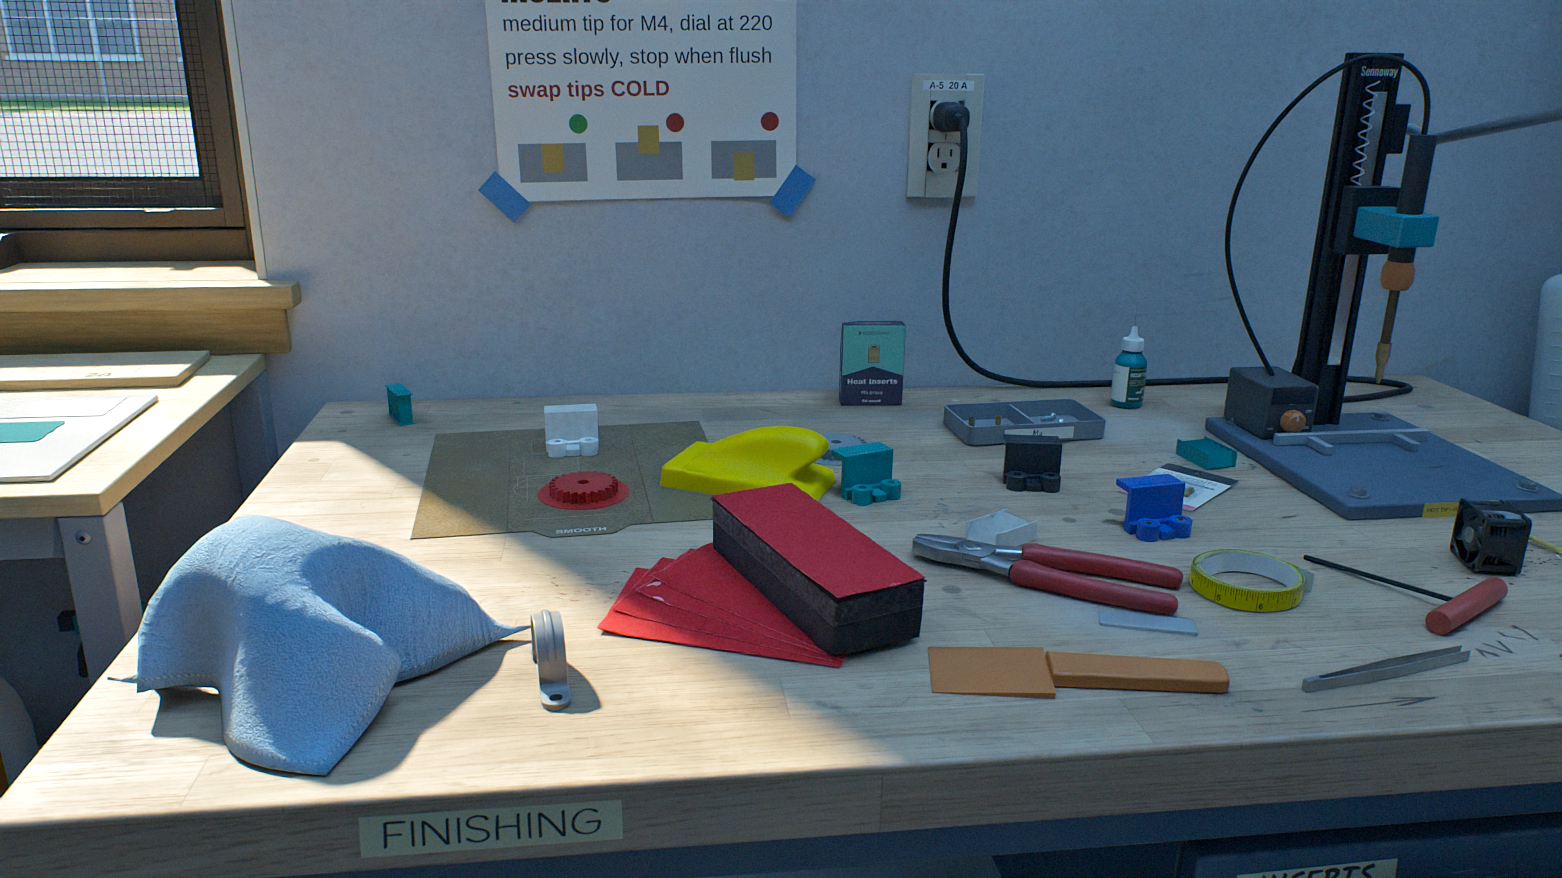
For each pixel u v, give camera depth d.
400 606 0.617
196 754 0.553
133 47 1.095
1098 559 0.750
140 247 1.145
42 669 1.161
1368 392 1.180
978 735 0.576
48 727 1.182
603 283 1.110
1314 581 0.751
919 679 0.627
